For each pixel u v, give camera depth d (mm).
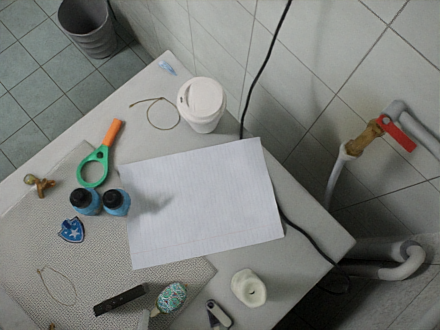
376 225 1134
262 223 731
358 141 626
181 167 762
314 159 1150
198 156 767
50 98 1868
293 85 919
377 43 598
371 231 1203
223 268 717
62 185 753
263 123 1284
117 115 788
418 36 526
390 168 836
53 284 710
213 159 765
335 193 1215
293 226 728
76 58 1918
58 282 711
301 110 981
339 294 754
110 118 787
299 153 1215
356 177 1007
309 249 725
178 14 1202
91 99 1866
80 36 1661
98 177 755
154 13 1390
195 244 724
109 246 725
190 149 771
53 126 1834
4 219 734
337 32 656
